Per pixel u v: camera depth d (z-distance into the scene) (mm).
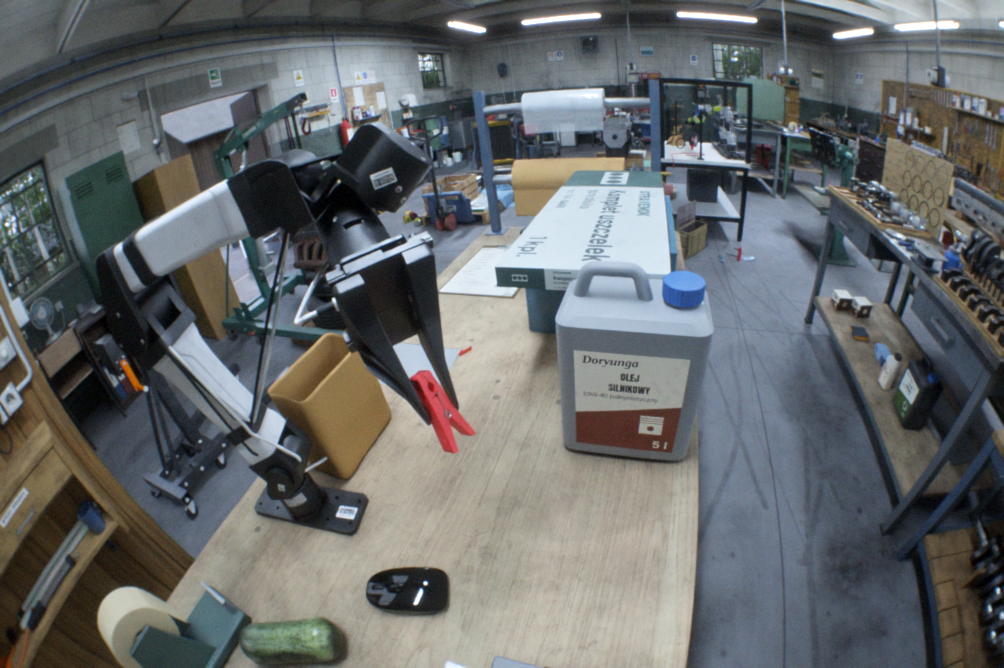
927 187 1174
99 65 1612
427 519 518
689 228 3144
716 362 2001
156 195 2140
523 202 1300
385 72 5665
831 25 5091
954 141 2689
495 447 622
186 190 2327
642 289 476
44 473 482
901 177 1396
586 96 1072
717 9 5892
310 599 409
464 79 8286
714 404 1755
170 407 1472
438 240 4009
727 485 1383
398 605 392
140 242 277
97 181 1749
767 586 1007
